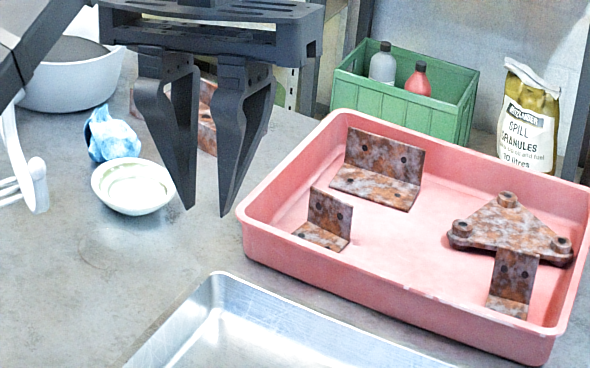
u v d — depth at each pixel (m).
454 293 0.931
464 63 2.959
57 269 0.849
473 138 2.899
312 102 2.634
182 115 0.598
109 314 0.809
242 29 0.578
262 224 0.909
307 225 0.995
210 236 0.957
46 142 1.057
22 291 0.806
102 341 0.773
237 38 0.554
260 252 0.921
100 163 1.042
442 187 1.124
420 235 1.021
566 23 2.813
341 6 2.987
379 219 1.038
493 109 2.956
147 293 0.850
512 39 2.886
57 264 0.856
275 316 0.822
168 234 0.945
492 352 0.852
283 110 1.249
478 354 0.853
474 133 2.931
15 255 0.851
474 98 2.821
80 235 0.908
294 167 1.043
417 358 0.778
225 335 0.813
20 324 0.764
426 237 1.019
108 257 0.887
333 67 3.130
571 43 2.820
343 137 1.170
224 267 0.842
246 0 0.580
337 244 0.972
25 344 0.742
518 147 2.558
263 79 0.569
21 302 0.791
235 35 0.573
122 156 1.029
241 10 0.550
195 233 0.957
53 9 0.438
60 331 0.770
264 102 0.580
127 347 0.774
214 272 0.832
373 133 1.158
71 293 0.822
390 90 2.611
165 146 0.576
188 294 0.795
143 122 1.149
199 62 3.323
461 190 1.123
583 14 2.788
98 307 0.814
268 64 0.575
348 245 0.981
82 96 1.129
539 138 2.548
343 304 0.894
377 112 2.643
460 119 2.641
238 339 0.811
